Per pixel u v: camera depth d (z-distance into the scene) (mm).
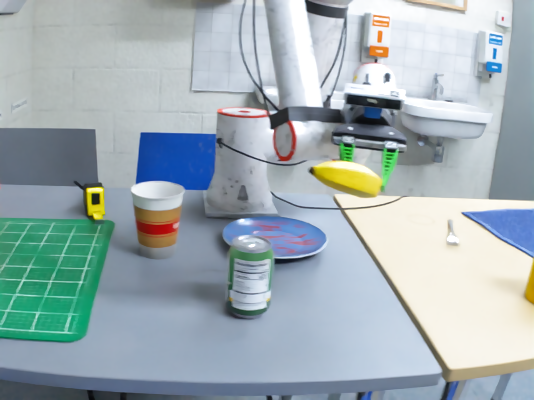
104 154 2679
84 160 1626
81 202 1179
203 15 2488
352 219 1193
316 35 1068
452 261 1001
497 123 2829
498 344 716
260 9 2505
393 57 2645
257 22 2525
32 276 820
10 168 1608
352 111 837
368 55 2566
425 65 2673
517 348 703
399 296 870
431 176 2896
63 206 1146
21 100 2374
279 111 911
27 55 2397
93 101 2582
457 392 745
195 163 1646
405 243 1077
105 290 811
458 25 2621
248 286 740
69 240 969
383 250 1036
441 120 2388
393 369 661
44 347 645
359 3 2543
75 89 2551
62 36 2453
